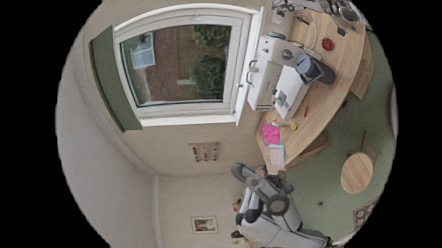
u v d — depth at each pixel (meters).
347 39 0.127
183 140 1.078
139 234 0.482
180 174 1.860
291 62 0.342
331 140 0.776
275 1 0.169
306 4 0.105
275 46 0.298
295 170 1.320
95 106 0.468
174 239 0.909
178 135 1.008
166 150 1.169
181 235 1.021
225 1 0.326
